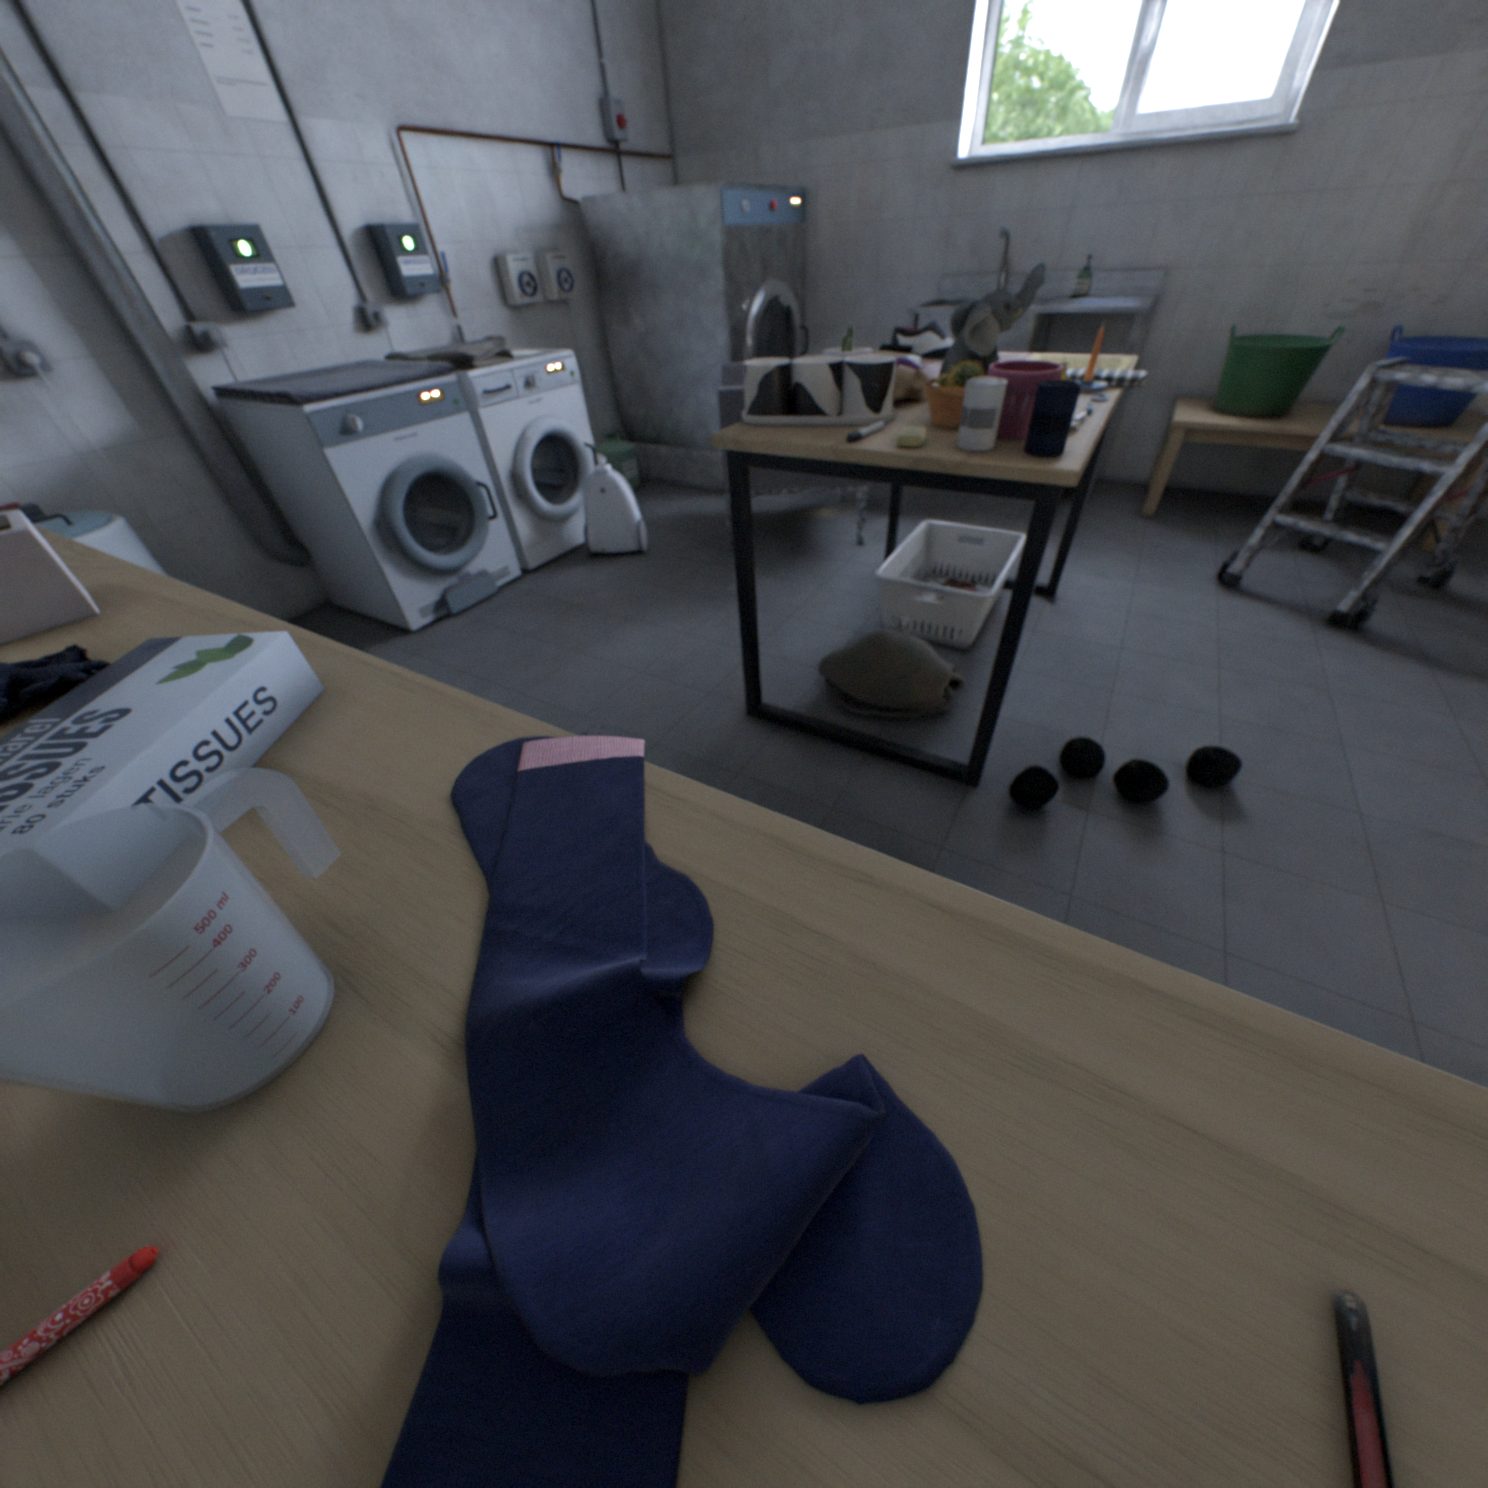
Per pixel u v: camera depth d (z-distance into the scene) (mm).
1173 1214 221
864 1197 227
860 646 1859
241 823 400
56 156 1665
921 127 3025
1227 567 2442
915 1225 220
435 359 2418
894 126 3073
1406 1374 188
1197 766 1566
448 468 2315
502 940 318
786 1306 205
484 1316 206
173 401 2034
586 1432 185
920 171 3125
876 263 3457
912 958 304
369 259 2462
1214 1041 267
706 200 2815
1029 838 1485
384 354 2612
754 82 3249
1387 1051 260
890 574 2237
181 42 1869
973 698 1940
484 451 2526
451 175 2633
